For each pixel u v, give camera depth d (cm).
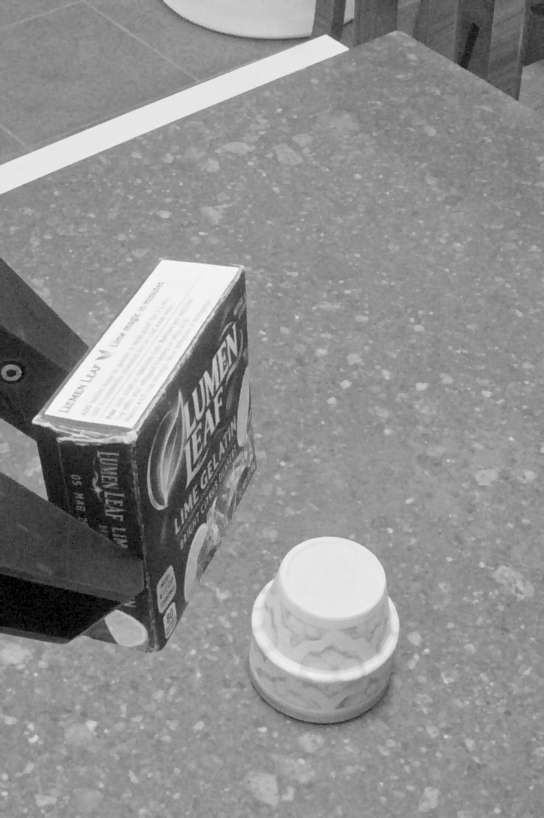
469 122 107.7
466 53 239.2
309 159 102.7
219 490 42.4
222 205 98.2
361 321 90.6
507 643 73.6
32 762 66.7
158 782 66.5
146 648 39.6
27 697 69.3
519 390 87.2
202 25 253.6
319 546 68.6
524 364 88.9
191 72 243.9
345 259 94.9
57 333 41.5
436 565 77.0
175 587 39.9
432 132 106.3
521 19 117.8
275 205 98.6
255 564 76.2
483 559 77.5
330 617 65.5
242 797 66.2
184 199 98.3
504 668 72.5
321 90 109.4
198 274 42.0
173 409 37.9
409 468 81.9
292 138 104.5
